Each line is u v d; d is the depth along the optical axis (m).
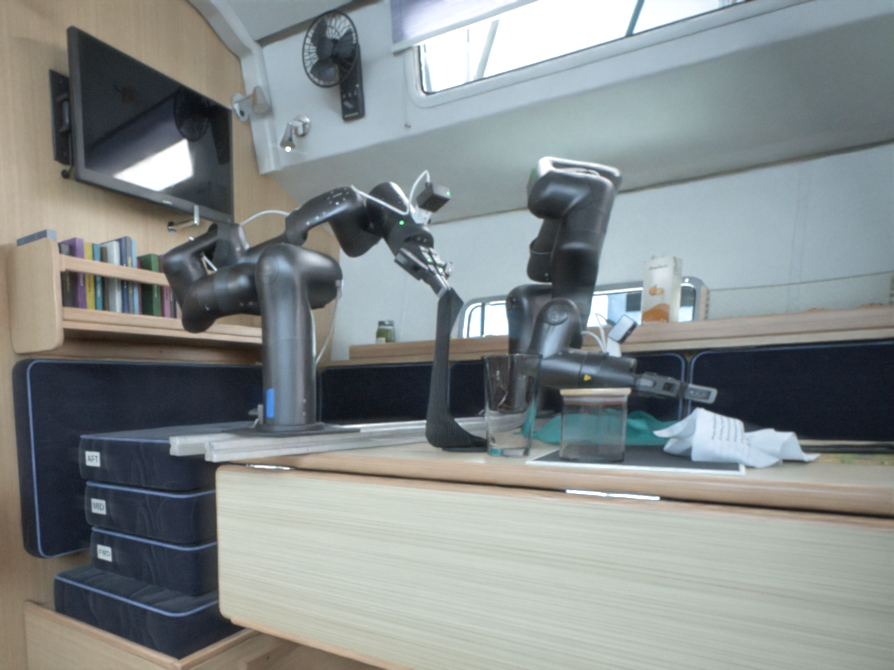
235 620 1.117
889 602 0.571
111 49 1.430
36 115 1.396
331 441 1.044
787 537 0.611
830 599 0.596
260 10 1.754
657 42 1.378
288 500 1.018
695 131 1.548
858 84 1.345
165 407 1.658
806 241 1.639
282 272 0.989
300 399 1.027
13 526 1.421
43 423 1.381
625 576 0.707
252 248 1.258
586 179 1.111
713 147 1.590
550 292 1.430
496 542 0.801
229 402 1.860
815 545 0.599
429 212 1.082
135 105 1.495
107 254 1.432
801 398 1.406
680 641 0.679
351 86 1.760
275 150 1.969
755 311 1.516
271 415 1.041
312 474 0.985
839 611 0.593
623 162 1.698
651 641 0.698
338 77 1.796
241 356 1.992
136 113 1.499
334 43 1.660
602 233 1.101
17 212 1.376
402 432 1.138
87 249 1.382
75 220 1.493
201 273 1.231
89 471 1.341
